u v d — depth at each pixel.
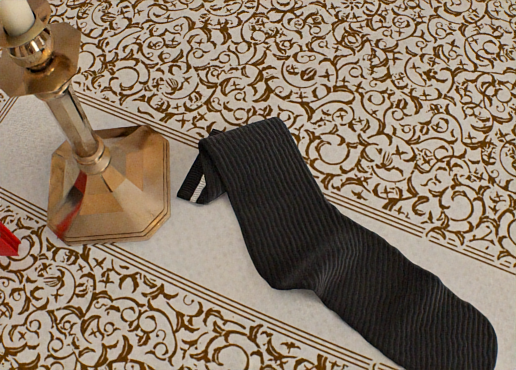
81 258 0.578
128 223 0.575
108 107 0.655
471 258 0.559
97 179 0.564
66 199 0.580
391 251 0.562
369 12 0.698
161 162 0.606
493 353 0.513
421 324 0.529
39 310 0.556
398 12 0.696
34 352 0.537
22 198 0.610
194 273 0.567
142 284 0.564
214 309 0.551
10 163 0.630
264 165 0.596
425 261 0.561
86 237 0.577
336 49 0.675
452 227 0.575
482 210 0.581
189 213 0.595
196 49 0.684
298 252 0.567
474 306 0.538
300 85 0.655
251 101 0.649
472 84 0.647
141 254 0.578
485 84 0.646
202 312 0.550
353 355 0.526
